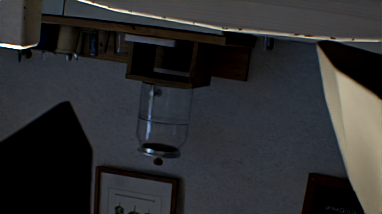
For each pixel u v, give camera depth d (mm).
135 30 1626
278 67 1965
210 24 379
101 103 2175
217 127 2051
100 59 2140
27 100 2273
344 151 73
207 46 1867
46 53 2098
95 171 2176
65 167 76
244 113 2017
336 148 1933
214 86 2039
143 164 2149
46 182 70
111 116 2168
